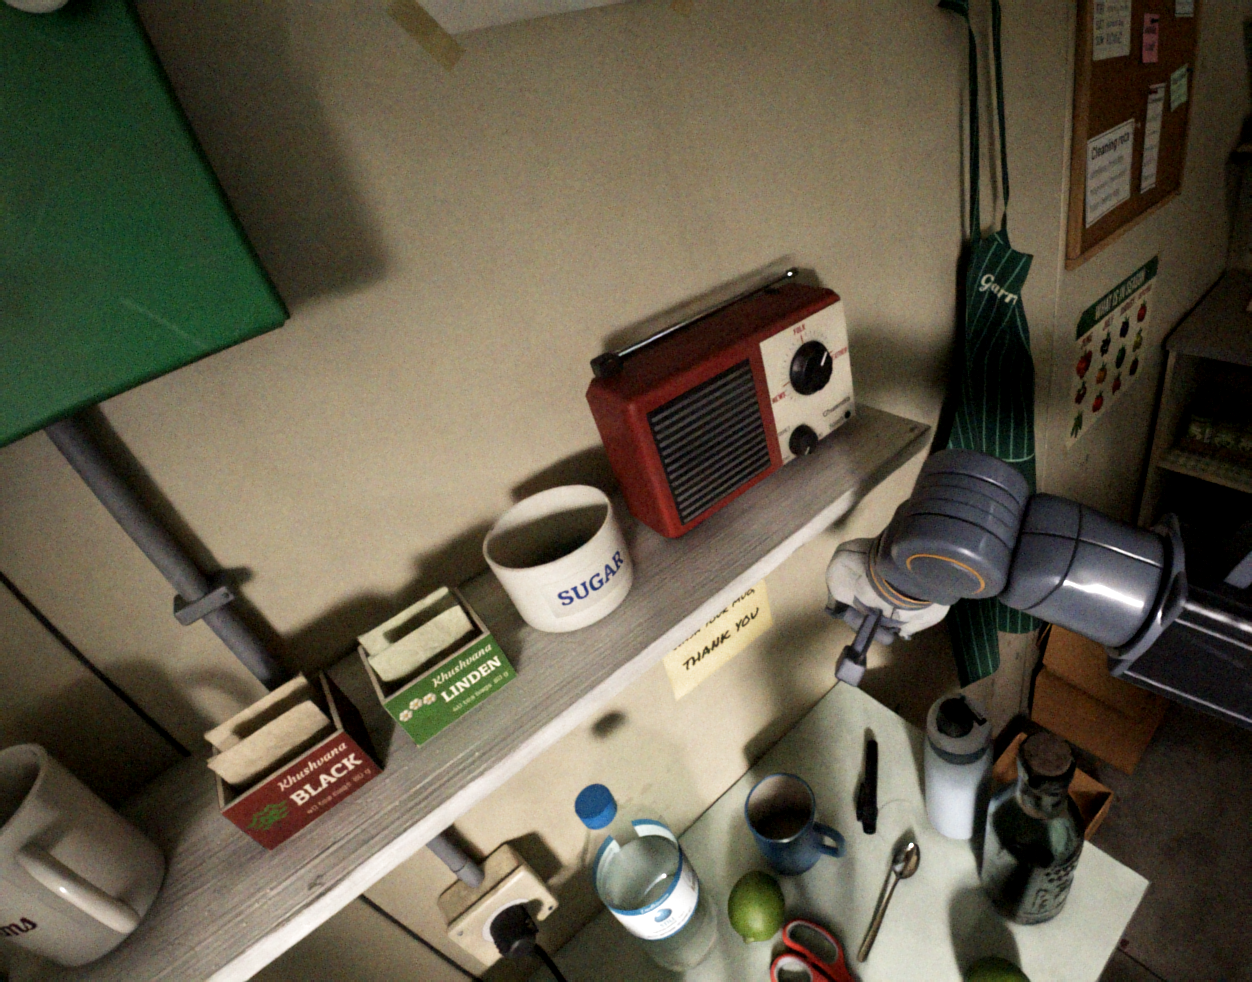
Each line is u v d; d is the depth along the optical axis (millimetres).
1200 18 1120
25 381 198
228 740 314
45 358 201
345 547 408
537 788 590
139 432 313
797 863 690
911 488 906
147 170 206
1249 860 1305
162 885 294
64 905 244
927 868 691
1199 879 1299
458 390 431
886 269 716
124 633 331
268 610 385
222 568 360
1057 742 513
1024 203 888
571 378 489
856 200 647
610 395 413
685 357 434
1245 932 1194
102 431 301
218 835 317
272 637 391
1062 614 316
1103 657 1417
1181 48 1110
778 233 589
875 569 407
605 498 424
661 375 416
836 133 600
